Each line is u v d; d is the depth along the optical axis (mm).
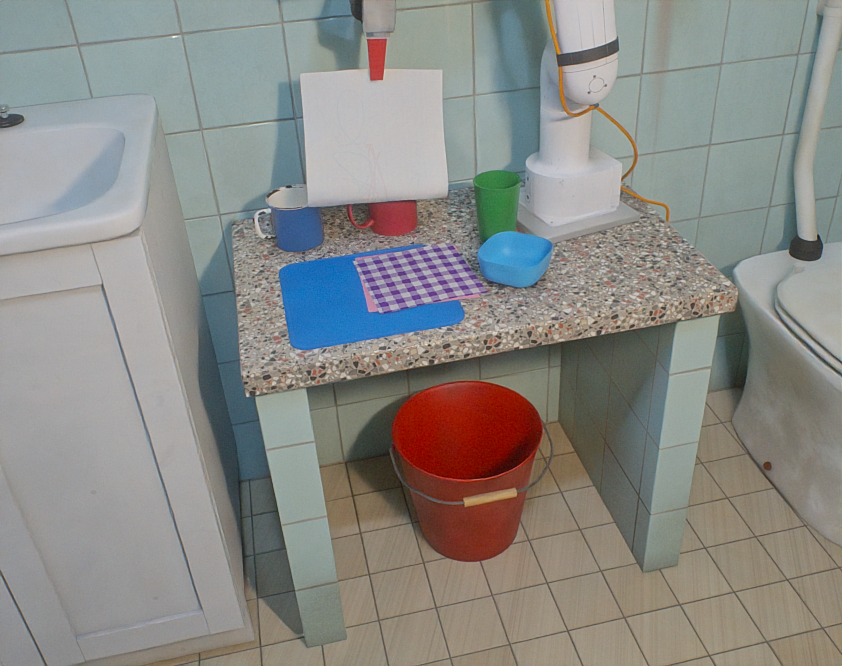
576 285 1212
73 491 1135
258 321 1177
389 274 1259
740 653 1370
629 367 1416
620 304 1164
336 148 1264
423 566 1555
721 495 1662
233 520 1420
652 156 1569
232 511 1428
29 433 1072
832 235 1765
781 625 1409
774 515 1611
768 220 1707
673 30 1445
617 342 1450
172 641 1323
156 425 1098
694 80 1504
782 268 1603
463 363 1731
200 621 1313
